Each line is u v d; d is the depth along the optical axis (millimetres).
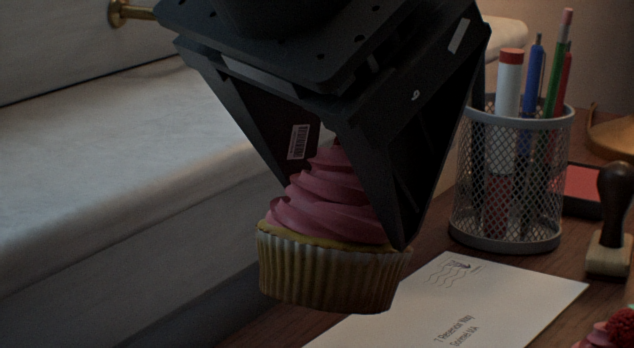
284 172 556
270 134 543
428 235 937
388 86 455
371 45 448
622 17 1684
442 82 474
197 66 524
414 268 872
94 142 652
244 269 791
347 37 450
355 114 448
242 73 483
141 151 641
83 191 575
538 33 934
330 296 520
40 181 585
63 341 627
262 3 452
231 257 772
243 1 453
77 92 751
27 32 713
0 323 578
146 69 819
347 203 522
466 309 802
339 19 458
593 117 1316
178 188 614
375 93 452
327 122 471
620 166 867
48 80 739
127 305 675
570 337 773
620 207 869
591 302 829
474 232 940
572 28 1457
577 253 918
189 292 733
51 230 532
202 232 735
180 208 619
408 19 478
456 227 927
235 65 482
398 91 460
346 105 452
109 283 656
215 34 479
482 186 901
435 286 836
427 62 465
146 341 732
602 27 1590
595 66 1589
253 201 785
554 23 1384
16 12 701
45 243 526
